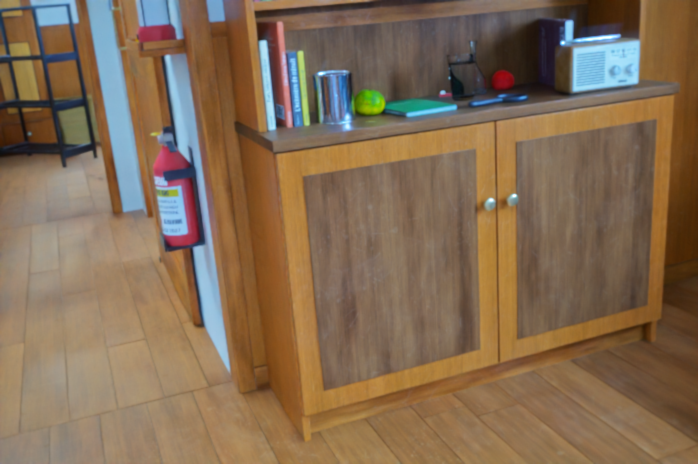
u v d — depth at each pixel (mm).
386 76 2109
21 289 3203
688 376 2099
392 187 1808
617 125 2013
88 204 4569
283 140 1668
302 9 1971
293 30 1976
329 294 1820
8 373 2441
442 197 1867
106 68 4097
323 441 1928
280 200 1719
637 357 2225
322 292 1811
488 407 2023
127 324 2753
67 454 1961
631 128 2032
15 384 2363
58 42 6855
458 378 2102
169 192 2202
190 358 2445
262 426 2019
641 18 2106
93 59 4050
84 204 4577
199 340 2573
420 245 1880
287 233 1740
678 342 2295
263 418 2058
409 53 2117
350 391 1919
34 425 2115
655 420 1905
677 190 2643
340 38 2030
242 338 2151
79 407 2193
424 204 1853
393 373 1954
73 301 3020
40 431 2081
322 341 1847
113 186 4263
